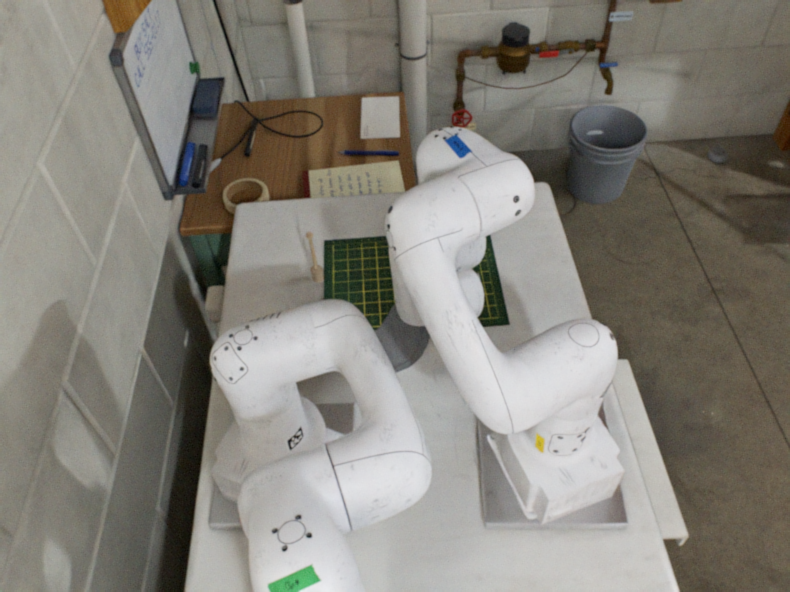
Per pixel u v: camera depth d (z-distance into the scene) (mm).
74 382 911
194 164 1425
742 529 1727
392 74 2437
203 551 873
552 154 2723
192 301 1496
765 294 2221
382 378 650
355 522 578
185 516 1336
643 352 2088
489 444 936
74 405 909
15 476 757
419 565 853
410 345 1068
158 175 1298
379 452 584
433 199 687
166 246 1340
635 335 2131
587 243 2396
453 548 866
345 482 570
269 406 759
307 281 1169
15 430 763
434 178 716
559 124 2653
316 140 1589
